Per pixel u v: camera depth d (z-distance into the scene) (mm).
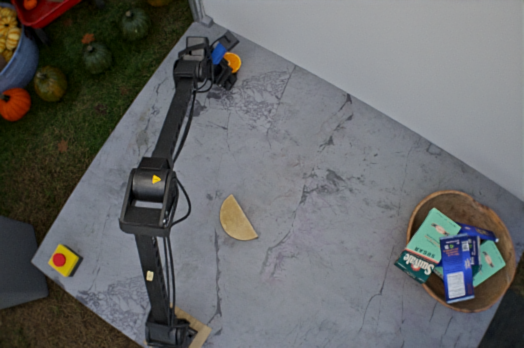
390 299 1196
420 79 1041
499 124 996
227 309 1193
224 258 1224
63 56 2227
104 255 1225
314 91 1332
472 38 797
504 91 876
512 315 1916
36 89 2038
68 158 2099
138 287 1205
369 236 1236
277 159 1286
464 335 1168
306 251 1228
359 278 1210
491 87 894
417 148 1293
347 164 1282
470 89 951
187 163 1284
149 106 1324
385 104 1260
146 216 799
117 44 2232
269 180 1272
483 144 1124
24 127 2140
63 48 2241
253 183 1271
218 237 1237
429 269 1056
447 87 1001
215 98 1328
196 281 1210
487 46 789
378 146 1294
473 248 1082
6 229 1730
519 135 979
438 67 954
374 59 1083
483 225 1191
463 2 725
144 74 2193
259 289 1205
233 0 1195
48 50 2223
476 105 990
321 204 1257
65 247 1190
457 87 976
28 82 2194
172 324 962
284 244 1232
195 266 1219
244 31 1336
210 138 1301
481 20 737
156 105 1325
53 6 2030
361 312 1189
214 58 1224
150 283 890
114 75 2199
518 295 1938
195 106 1323
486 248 1120
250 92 1332
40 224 2028
